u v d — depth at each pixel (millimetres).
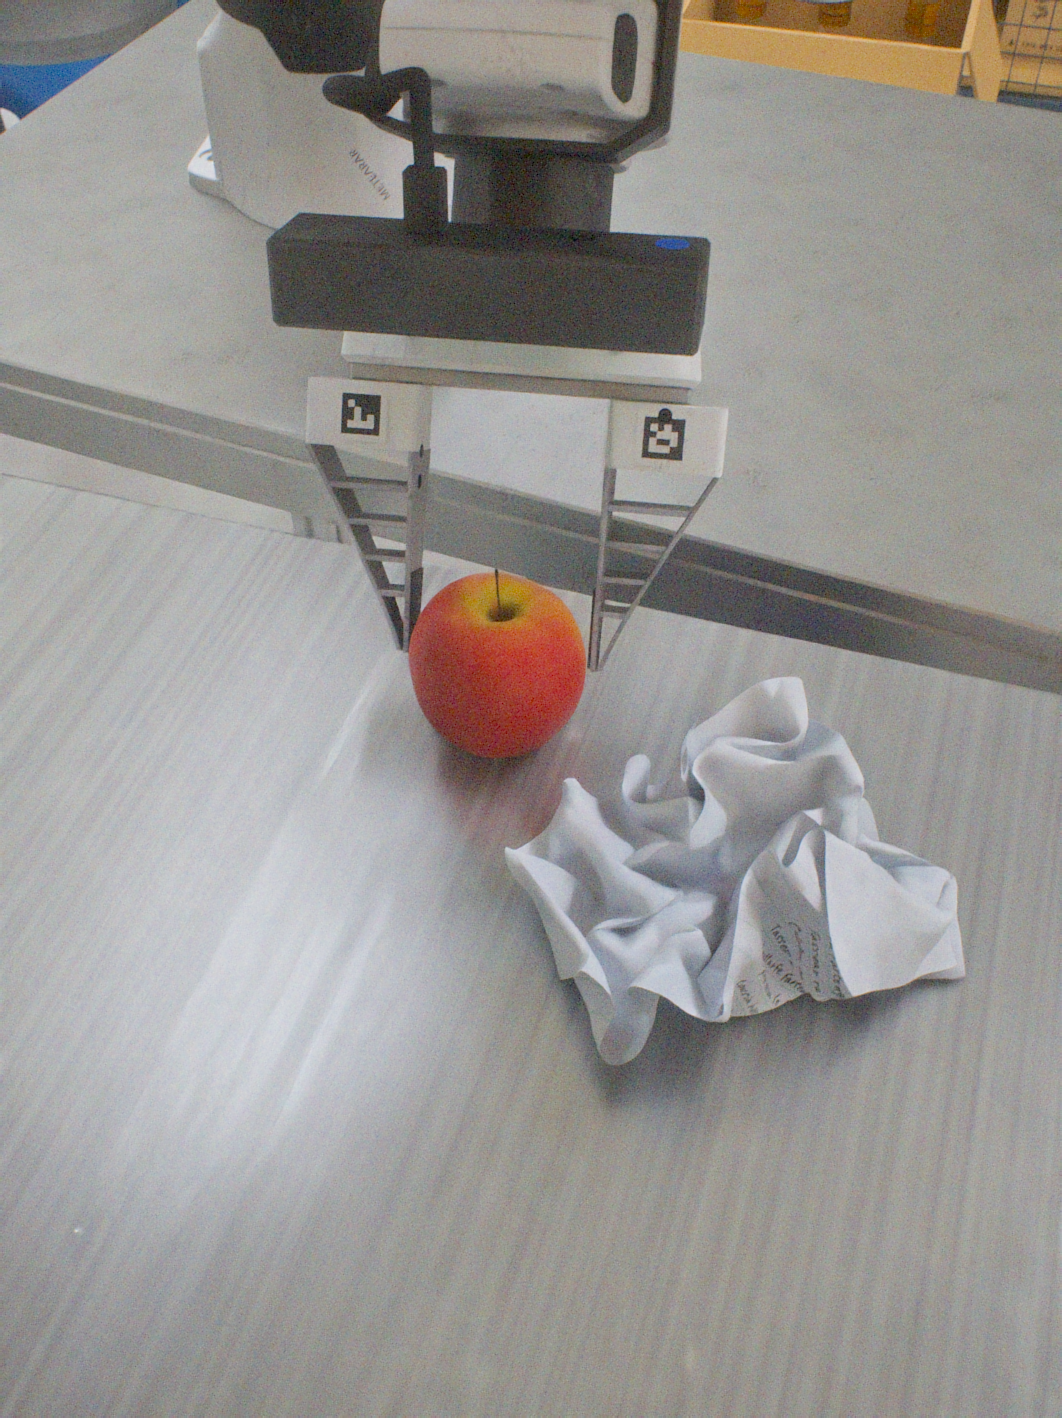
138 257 765
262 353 701
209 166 813
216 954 447
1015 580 583
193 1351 365
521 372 457
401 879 465
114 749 505
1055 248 758
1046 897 456
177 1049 424
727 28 1313
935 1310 370
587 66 370
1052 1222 385
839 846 392
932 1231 384
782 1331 367
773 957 423
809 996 433
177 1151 402
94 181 823
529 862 439
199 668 531
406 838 476
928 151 833
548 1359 363
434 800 487
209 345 707
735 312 720
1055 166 819
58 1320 371
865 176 813
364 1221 388
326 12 696
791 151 835
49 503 598
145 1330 369
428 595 556
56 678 529
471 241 394
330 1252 382
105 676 529
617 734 506
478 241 394
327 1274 378
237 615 550
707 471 459
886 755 498
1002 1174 394
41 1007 434
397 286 395
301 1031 428
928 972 428
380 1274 378
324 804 487
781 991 428
